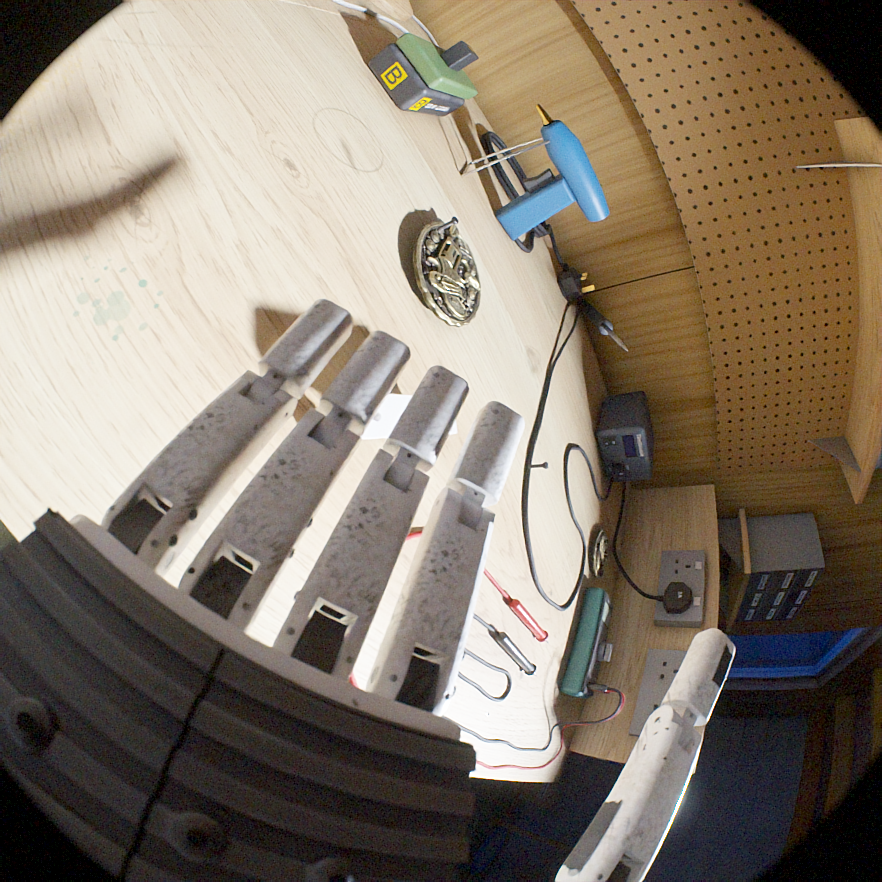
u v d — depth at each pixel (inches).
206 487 2.27
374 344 3.64
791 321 14.09
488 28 11.19
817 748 36.17
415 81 8.06
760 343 16.26
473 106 14.70
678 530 23.93
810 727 42.80
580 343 21.12
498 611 10.49
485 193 13.37
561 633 14.68
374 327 7.66
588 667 14.45
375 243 7.88
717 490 26.23
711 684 2.49
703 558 19.82
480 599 9.77
